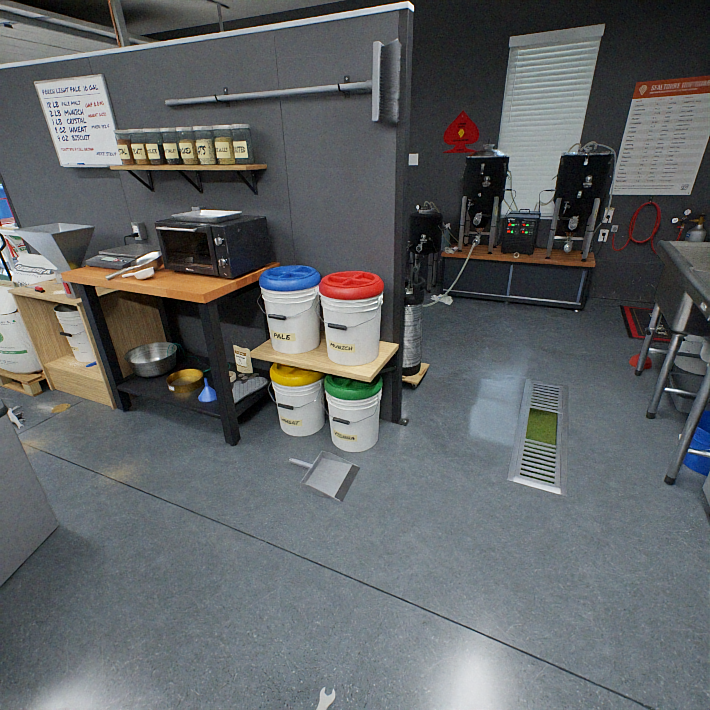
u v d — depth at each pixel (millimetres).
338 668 1307
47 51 4845
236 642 1383
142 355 2721
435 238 4380
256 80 1963
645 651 1338
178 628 1429
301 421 2303
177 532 1784
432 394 2724
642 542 1692
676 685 1258
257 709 1221
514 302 4281
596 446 2224
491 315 3970
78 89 2416
